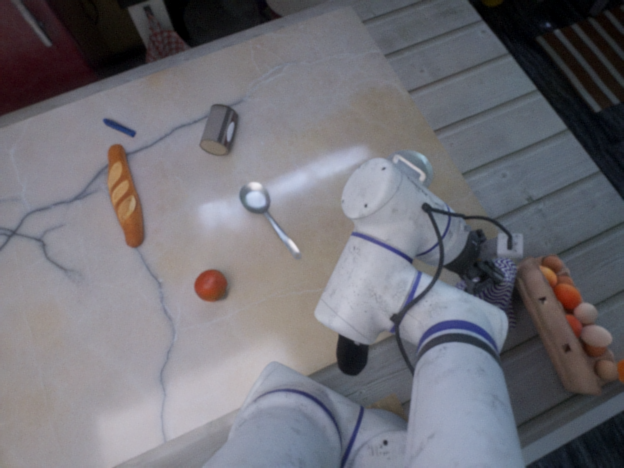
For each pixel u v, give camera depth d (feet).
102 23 6.124
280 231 3.372
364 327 1.904
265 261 3.326
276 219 3.448
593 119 6.507
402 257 1.939
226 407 2.958
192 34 5.350
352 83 3.916
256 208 3.473
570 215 3.457
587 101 6.601
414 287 1.895
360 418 2.164
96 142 3.706
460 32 4.132
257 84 3.915
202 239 3.390
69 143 3.704
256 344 3.107
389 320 1.917
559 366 2.835
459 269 2.283
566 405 2.957
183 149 3.678
